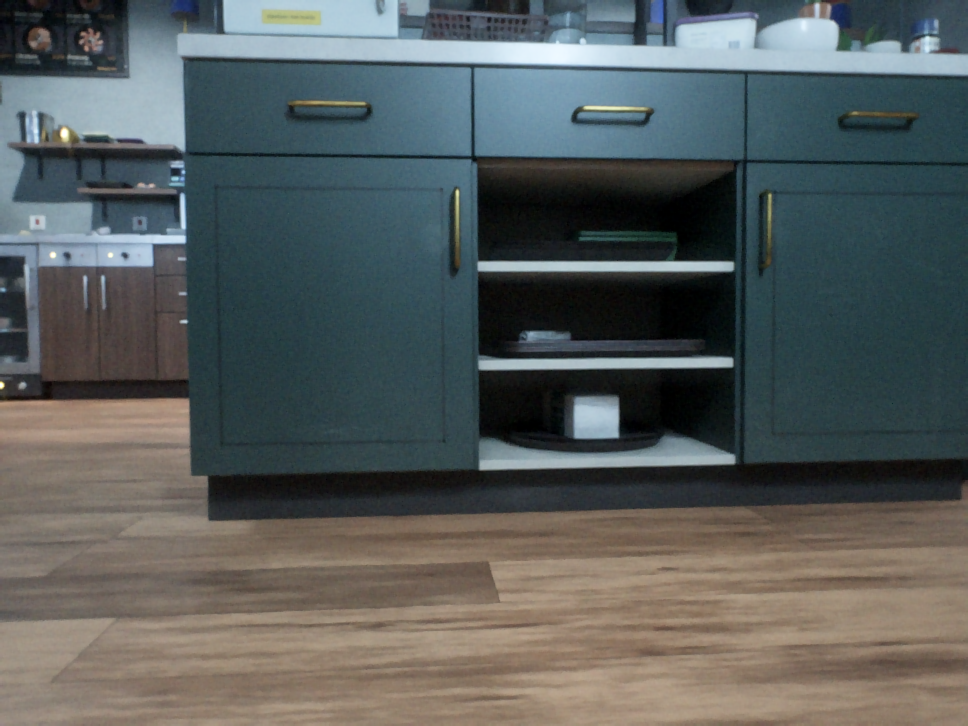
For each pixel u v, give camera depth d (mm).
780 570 1127
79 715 712
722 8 4789
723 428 1522
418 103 1368
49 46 4580
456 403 1397
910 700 730
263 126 1346
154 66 4645
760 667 804
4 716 711
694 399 1683
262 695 749
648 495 1518
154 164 4670
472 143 1398
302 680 781
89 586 1076
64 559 1206
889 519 1424
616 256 1455
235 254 1351
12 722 700
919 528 1358
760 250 1435
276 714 712
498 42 1368
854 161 1445
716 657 829
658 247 1456
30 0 4559
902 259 1461
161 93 4655
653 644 865
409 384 1388
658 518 1443
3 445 2449
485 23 1393
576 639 880
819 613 955
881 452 1474
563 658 829
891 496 1564
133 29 4625
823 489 1550
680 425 1776
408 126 1368
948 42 4424
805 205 1439
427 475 1478
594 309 1894
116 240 4036
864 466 1556
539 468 1436
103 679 786
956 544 1256
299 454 1376
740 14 1467
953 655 830
